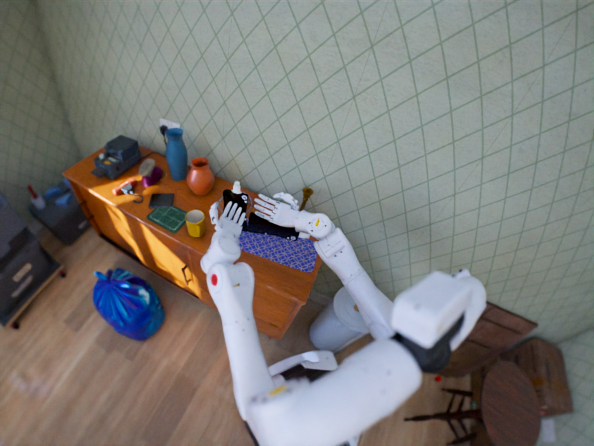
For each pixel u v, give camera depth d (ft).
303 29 2.263
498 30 1.529
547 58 1.447
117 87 3.693
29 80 3.502
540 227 2.547
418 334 0.903
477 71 1.873
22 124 3.803
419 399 4.542
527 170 2.227
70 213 4.832
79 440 2.727
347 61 2.355
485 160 2.417
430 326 0.846
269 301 3.373
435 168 2.769
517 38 1.486
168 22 2.609
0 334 3.292
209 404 3.883
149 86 3.464
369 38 2.105
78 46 3.277
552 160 2.000
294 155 3.456
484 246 3.152
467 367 4.672
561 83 1.506
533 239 2.701
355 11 1.962
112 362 3.883
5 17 2.385
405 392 0.879
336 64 2.420
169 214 3.425
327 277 5.105
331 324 4.208
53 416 2.810
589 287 2.625
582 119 1.574
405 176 3.013
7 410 2.498
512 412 2.545
